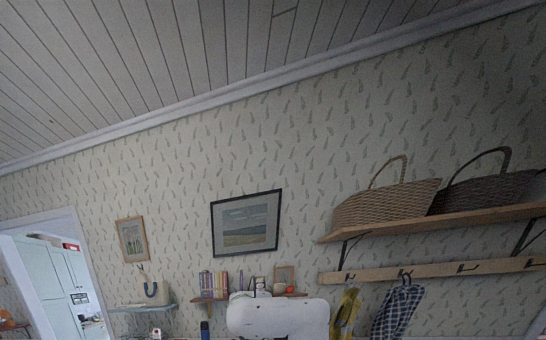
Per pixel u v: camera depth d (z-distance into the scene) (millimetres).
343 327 985
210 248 1162
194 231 1143
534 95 693
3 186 1297
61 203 1255
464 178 814
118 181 1123
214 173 1003
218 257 1173
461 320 1026
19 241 1877
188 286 1295
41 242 2088
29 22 596
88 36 639
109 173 1116
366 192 729
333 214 917
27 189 1268
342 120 824
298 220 1006
